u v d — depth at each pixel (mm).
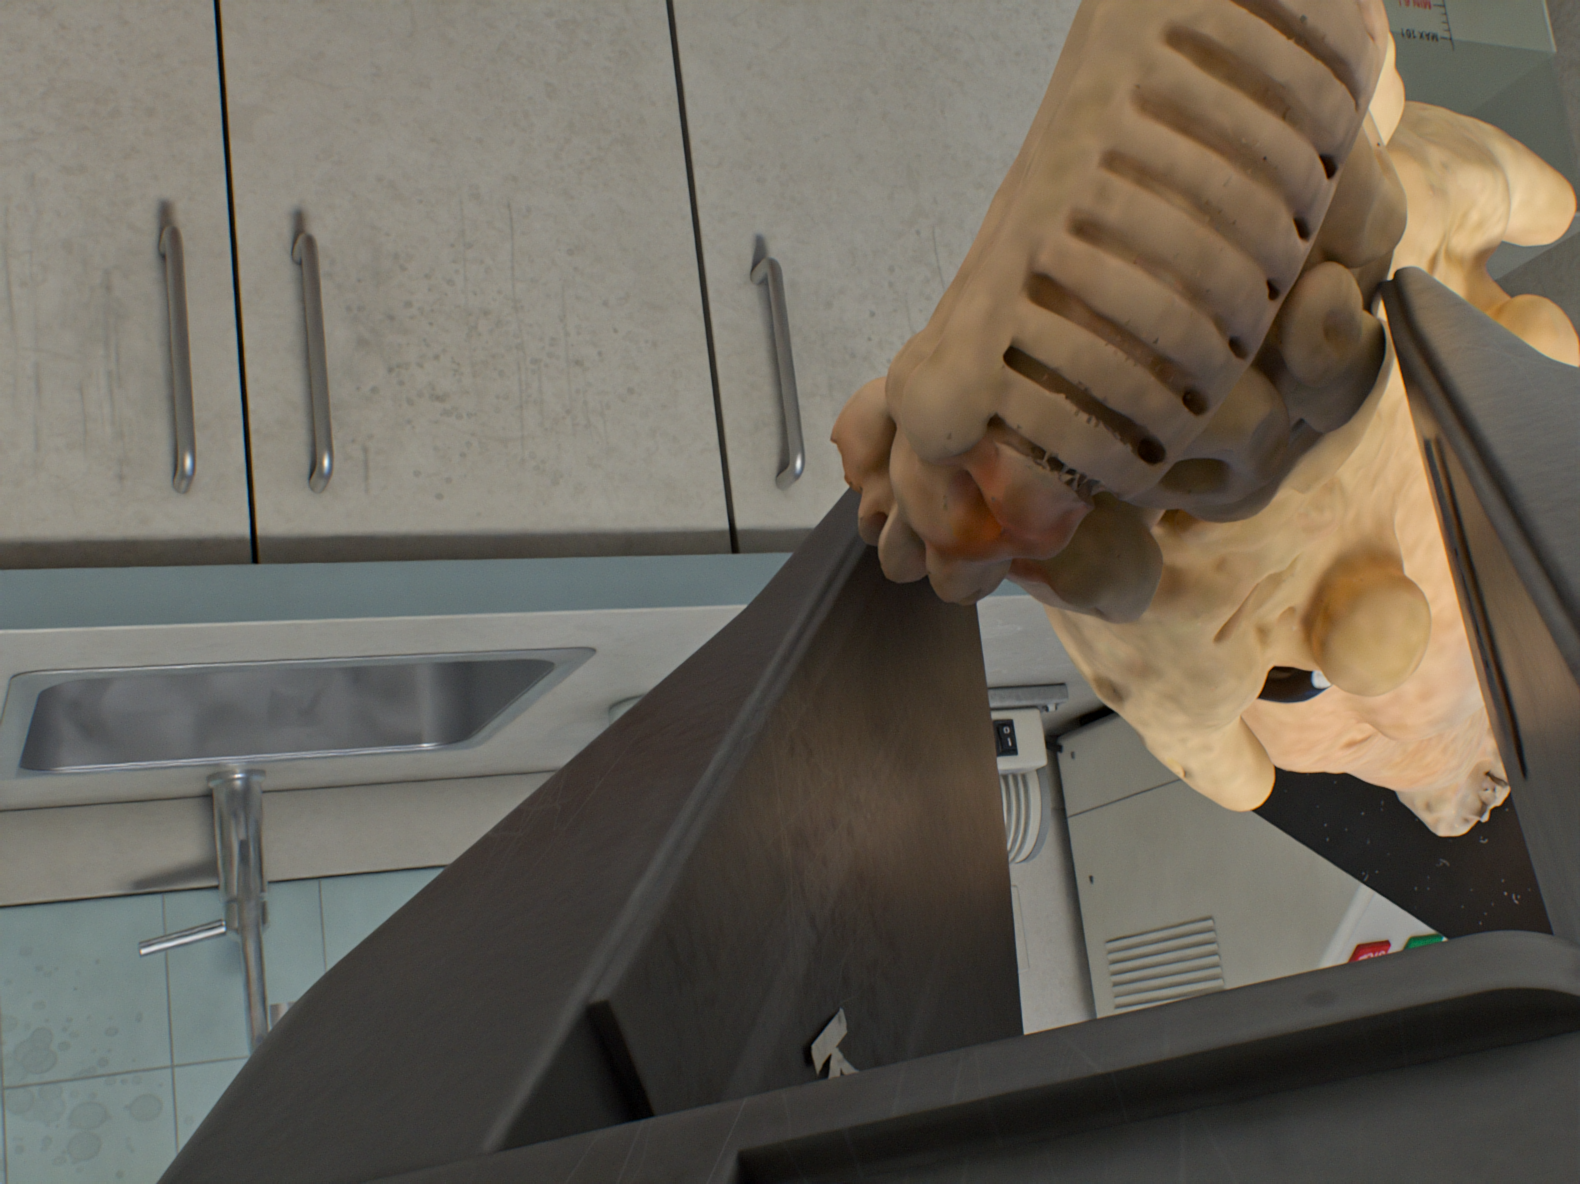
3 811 1809
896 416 112
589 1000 80
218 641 1342
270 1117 80
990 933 128
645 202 1554
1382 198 116
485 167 1501
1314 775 265
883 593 122
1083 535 134
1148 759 2072
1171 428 107
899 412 111
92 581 1274
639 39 1587
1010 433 106
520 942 86
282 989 1887
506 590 1395
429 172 1480
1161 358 104
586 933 85
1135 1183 58
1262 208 102
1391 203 117
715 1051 87
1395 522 162
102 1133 1790
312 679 1782
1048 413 104
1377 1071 59
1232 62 101
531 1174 68
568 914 87
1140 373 103
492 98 1517
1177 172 101
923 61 1706
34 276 1335
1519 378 102
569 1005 79
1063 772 2222
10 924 1798
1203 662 150
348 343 1420
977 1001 122
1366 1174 54
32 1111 1770
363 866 1938
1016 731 1965
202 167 1404
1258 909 1913
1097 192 102
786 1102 66
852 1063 102
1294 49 101
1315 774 265
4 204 1338
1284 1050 59
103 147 1377
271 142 1431
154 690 1720
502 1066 76
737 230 1584
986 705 139
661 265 1547
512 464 1453
